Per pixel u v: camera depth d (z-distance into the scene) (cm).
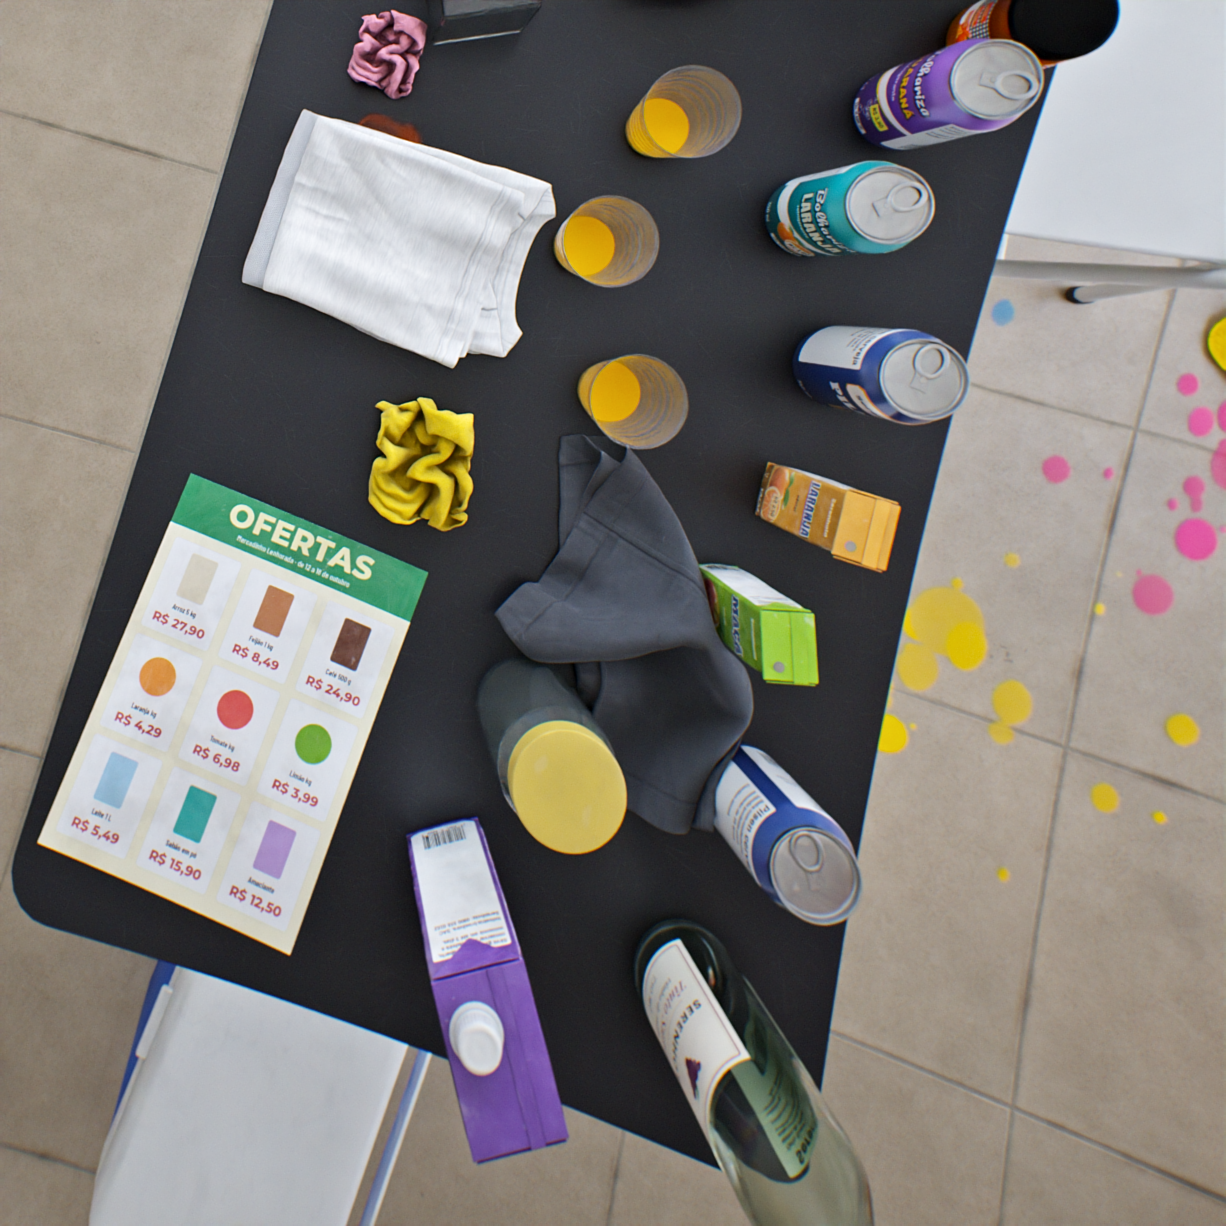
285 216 85.0
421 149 84.7
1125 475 158.7
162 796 84.5
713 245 86.6
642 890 84.1
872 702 84.8
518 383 86.1
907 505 85.5
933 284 86.4
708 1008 74.9
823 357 80.4
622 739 84.2
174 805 84.5
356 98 87.4
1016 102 75.0
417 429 84.5
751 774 78.4
